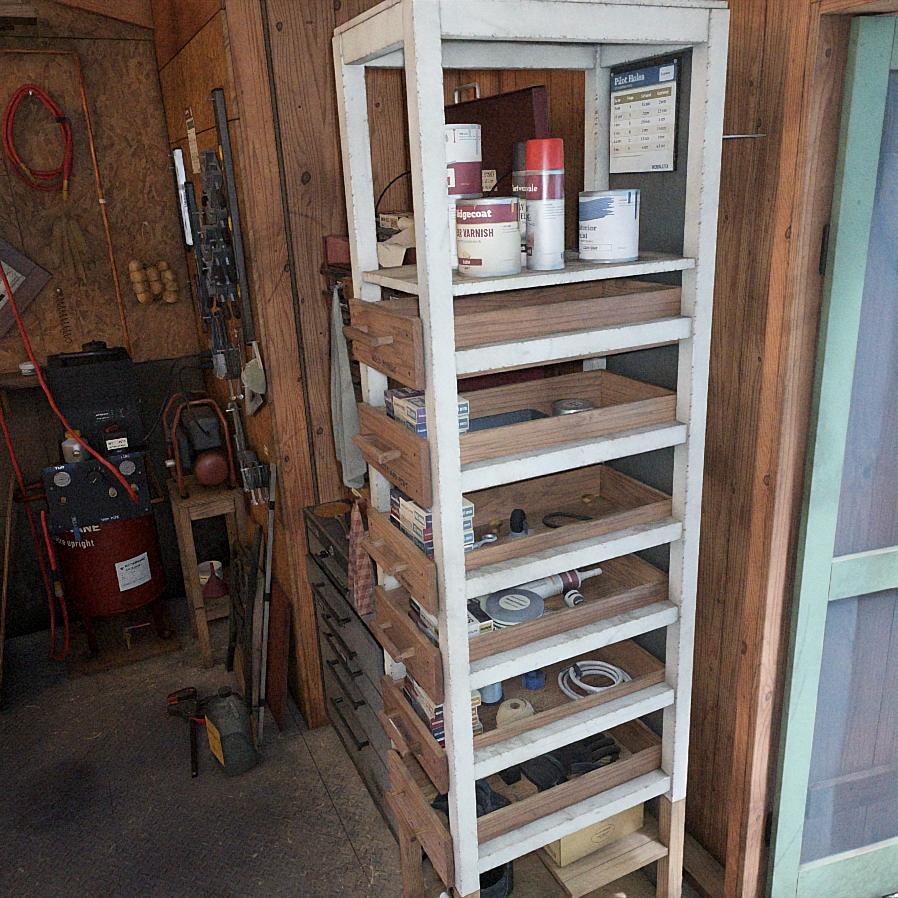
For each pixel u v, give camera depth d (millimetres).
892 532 1786
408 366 1331
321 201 2320
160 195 3253
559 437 1495
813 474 1586
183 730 2815
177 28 2639
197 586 3058
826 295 1486
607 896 2029
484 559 1495
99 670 3181
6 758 2723
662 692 1756
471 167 1441
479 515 1777
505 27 1200
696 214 1453
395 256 1778
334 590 2253
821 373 1525
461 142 1419
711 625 1988
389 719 1886
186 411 3063
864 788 1977
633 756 1830
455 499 1378
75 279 3201
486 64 1536
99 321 3278
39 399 3259
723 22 1358
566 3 1232
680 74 1471
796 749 1800
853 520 1671
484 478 1402
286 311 2360
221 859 2269
